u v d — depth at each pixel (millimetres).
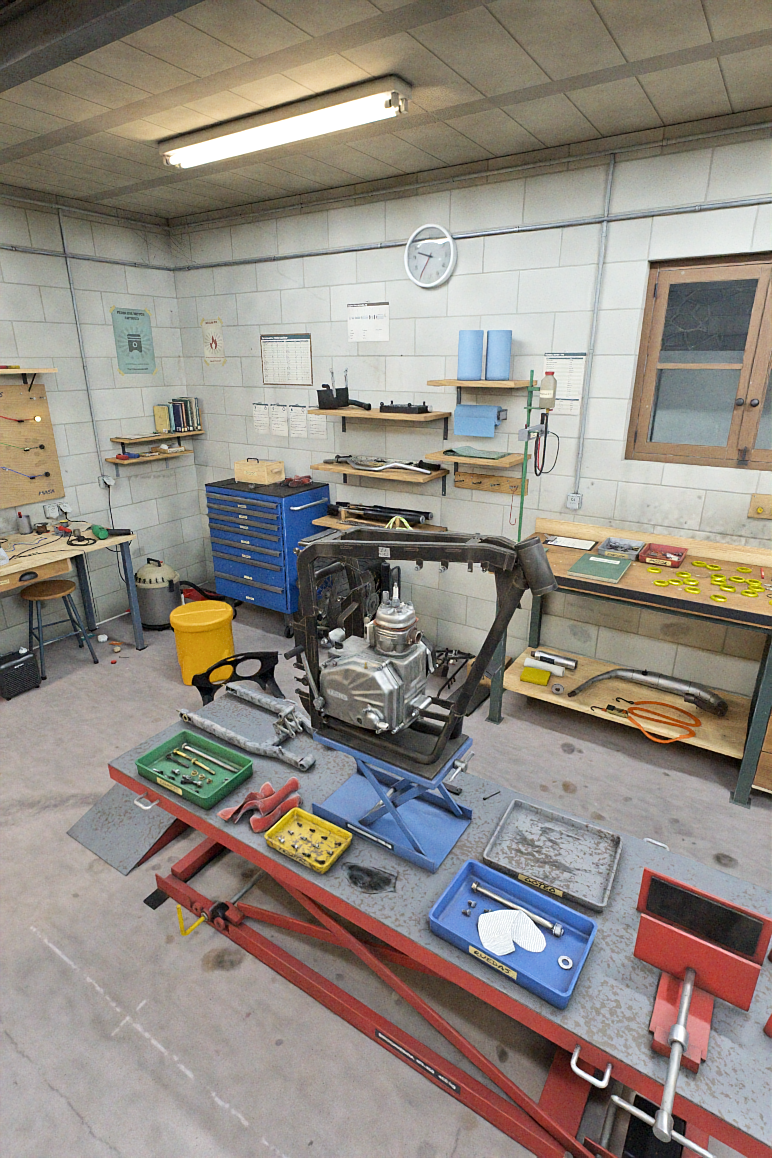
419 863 1552
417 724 1642
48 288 3604
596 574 2617
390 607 1492
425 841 1633
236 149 2556
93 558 4173
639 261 2708
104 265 3860
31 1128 1489
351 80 2085
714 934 1334
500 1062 1624
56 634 4049
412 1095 1552
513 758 2851
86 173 3125
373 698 1466
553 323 2984
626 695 3001
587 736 3014
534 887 1498
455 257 3139
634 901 1458
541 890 1489
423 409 3321
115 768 1943
